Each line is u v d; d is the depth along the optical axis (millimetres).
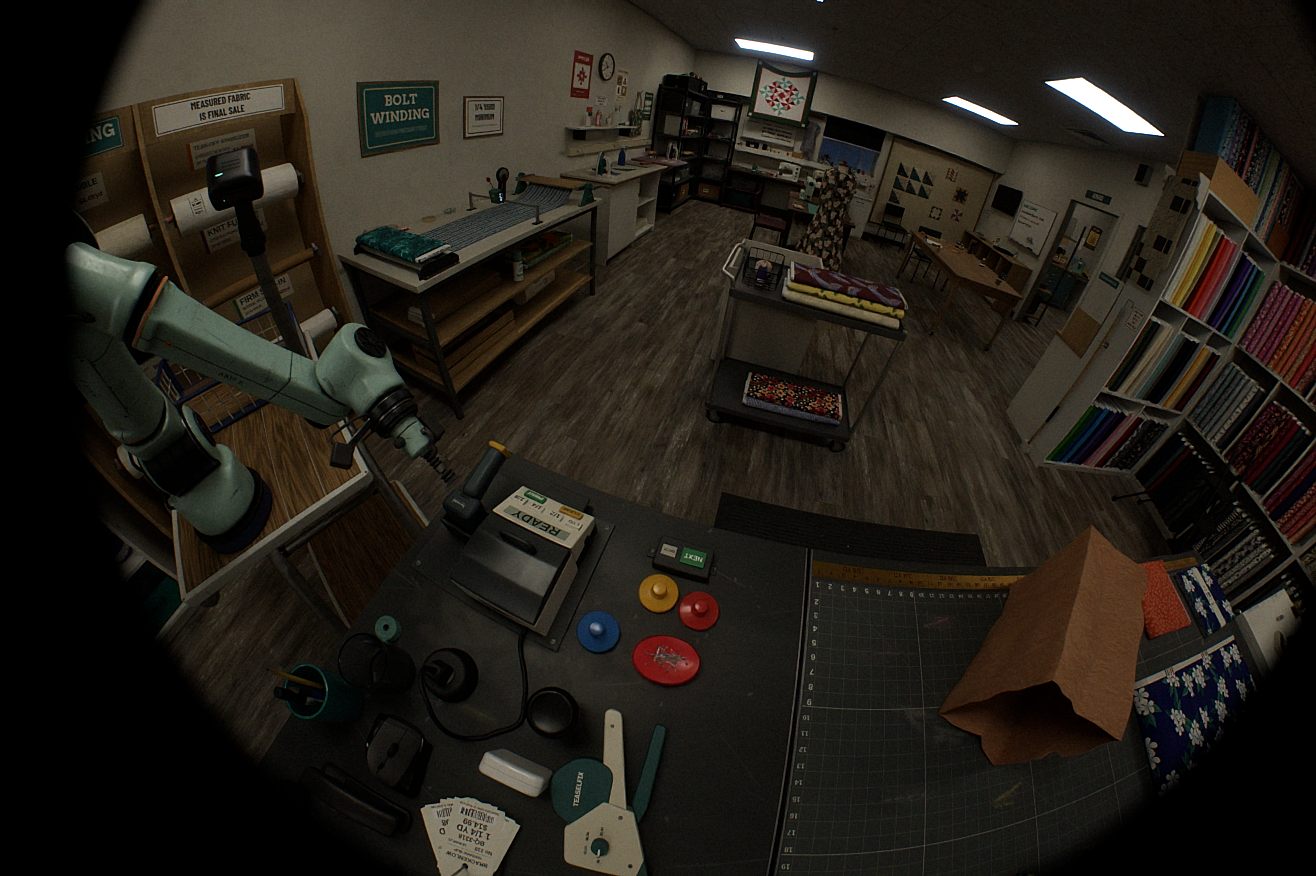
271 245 867
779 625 463
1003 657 316
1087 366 1727
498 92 2035
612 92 3543
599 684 339
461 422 1616
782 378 2277
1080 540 392
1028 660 260
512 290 1950
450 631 333
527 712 231
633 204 3774
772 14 2985
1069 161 3620
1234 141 723
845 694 360
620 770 225
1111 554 342
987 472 1925
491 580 361
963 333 3763
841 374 2674
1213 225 973
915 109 5299
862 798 211
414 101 1421
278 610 492
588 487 638
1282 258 751
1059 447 1881
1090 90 1767
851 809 198
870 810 192
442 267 1332
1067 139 3398
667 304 3126
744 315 2228
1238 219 855
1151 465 1647
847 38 3185
